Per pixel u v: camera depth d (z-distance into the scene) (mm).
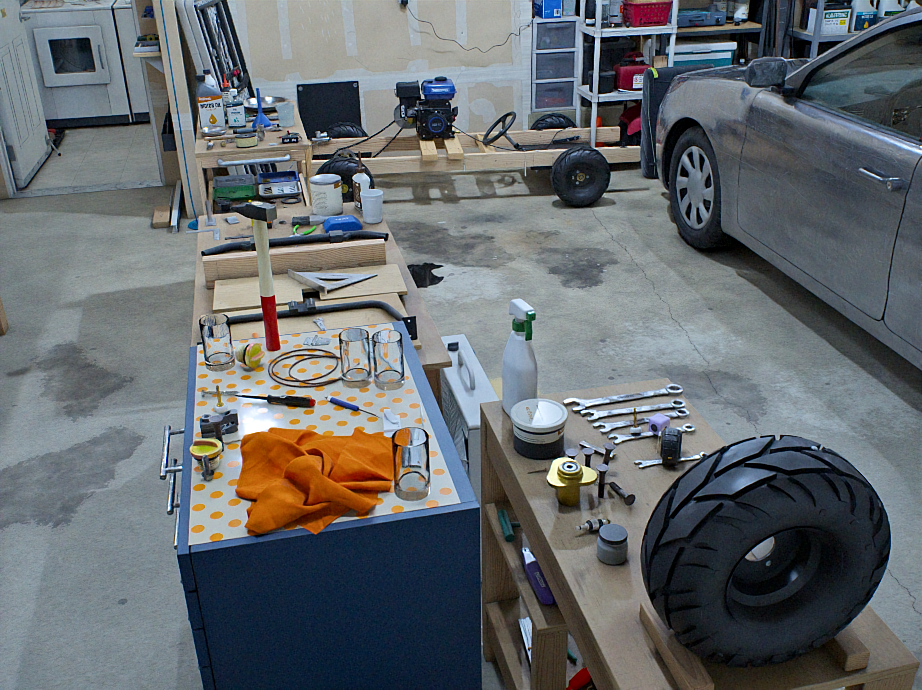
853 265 3548
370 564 1459
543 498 1758
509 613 2261
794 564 1371
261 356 1866
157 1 4949
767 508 1214
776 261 4112
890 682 1388
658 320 4160
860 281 3526
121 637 2487
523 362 1937
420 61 6110
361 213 3207
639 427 1944
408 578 1489
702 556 1230
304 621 1480
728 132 4351
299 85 5997
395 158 5517
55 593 2644
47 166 6536
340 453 1546
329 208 3195
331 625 1496
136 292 4542
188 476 1550
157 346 4018
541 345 3963
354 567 1455
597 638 1437
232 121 3925
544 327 4117
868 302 3493
